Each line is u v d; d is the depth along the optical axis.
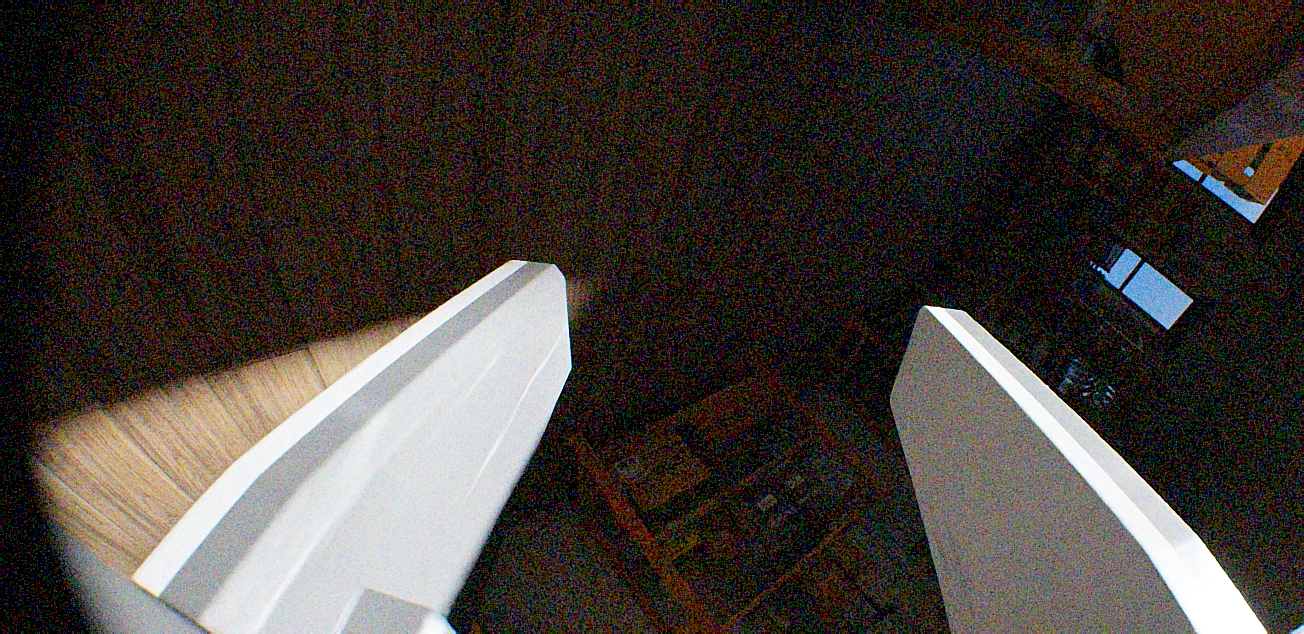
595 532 1.645
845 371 2.734
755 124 1.131
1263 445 1.875
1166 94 0.483
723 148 1.113
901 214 2.190
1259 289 2.570
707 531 1.428
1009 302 3.448
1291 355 1.990
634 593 1.511
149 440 0.451
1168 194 2.713
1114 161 2.938
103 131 0.253
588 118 0.814
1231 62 0.232
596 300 1.155
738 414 1.823
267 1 0.344
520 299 0.054
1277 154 0.664
